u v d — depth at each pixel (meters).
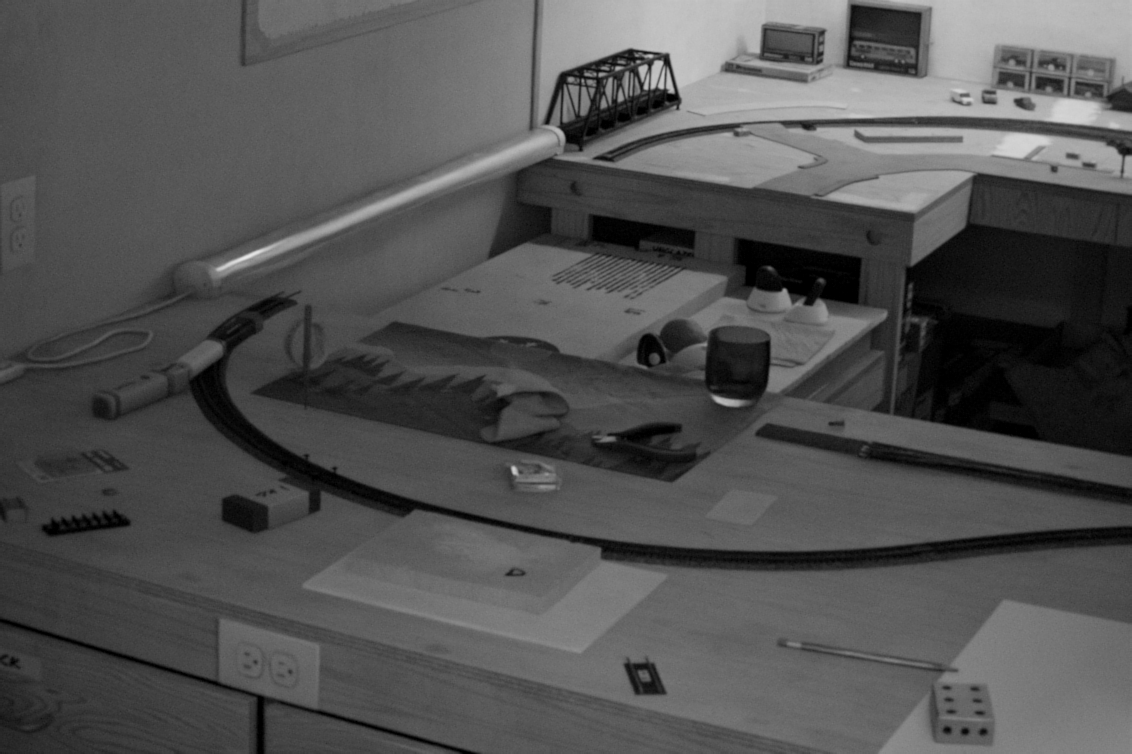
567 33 4.488
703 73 5.111
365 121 3.865
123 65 3.256
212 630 2.403
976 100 5.018
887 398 4.156
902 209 4.087
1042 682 2.275
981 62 5.199
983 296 5.297
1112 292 5.169
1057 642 2.368
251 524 2.568
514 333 3.777
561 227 4.378
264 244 3.533
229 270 3.431
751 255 5.519
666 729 2.197
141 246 3.345
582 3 4.530
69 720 2.485
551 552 2.499
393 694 2.320
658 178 4.261
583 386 3.105
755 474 2.818
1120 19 5.054
